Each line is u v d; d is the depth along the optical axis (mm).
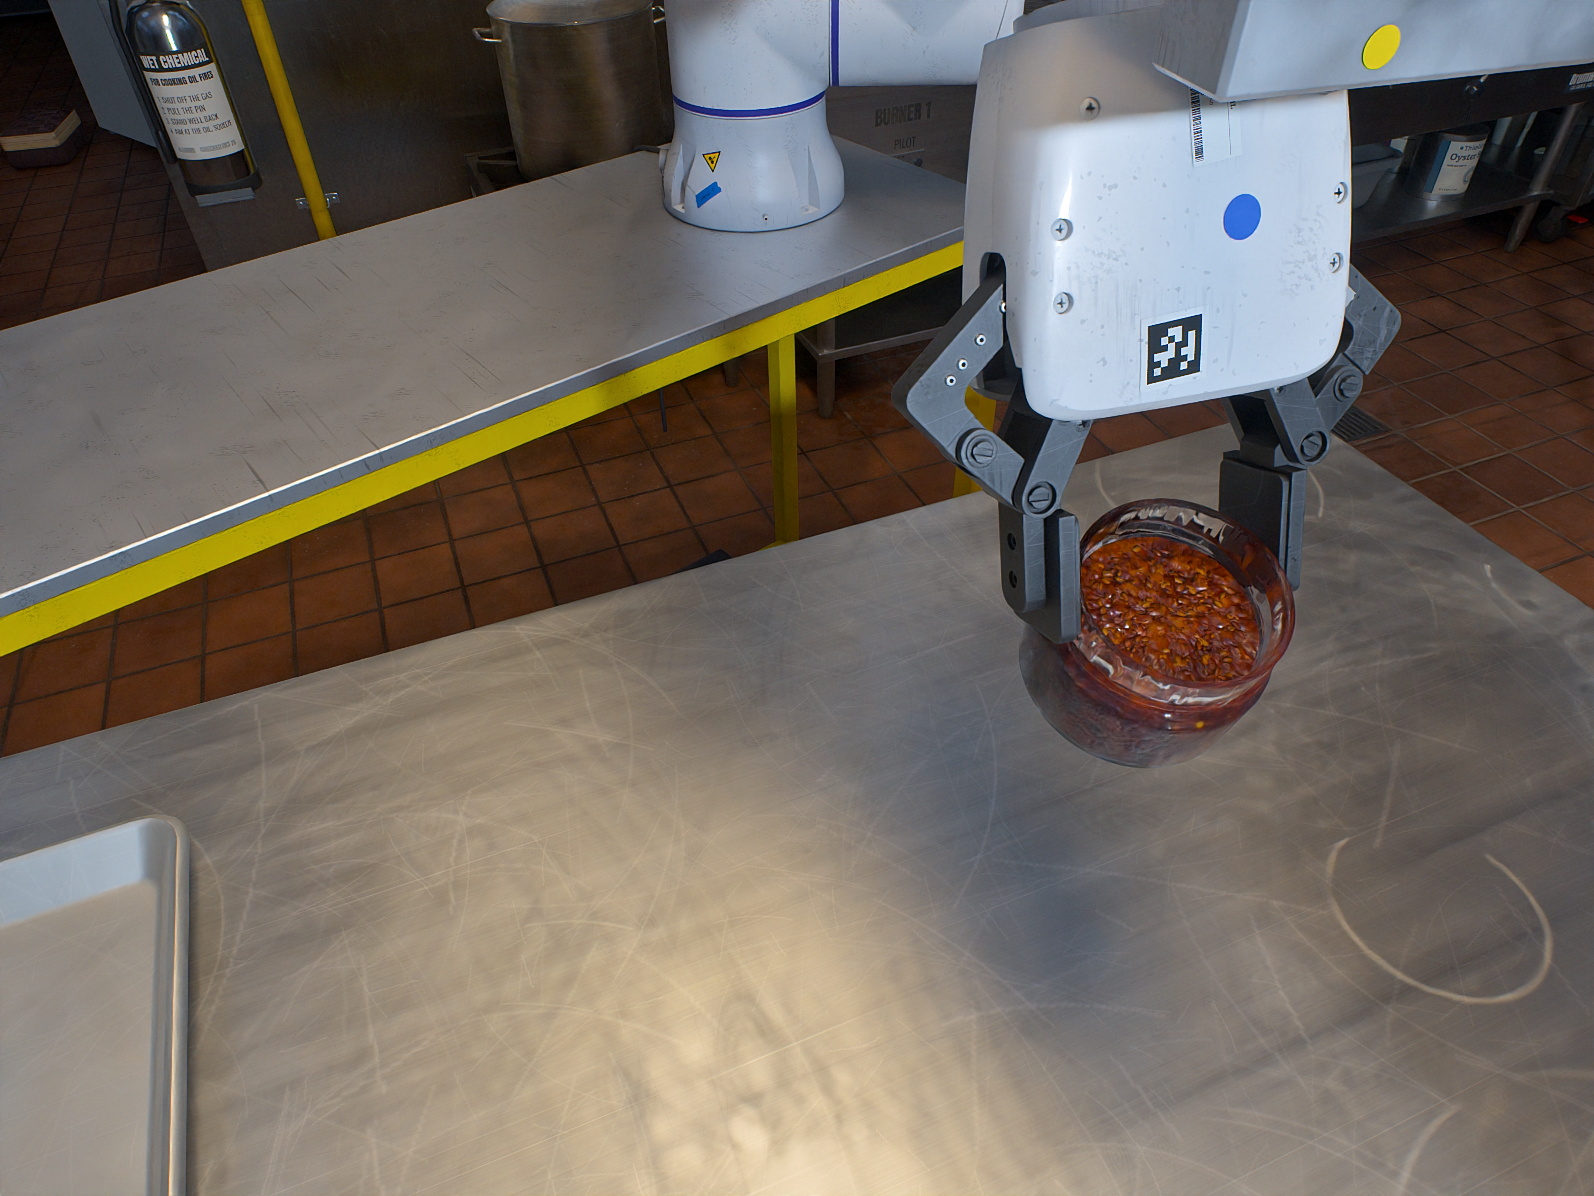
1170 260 269
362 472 792
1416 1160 399
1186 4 197
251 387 868
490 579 2082
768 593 654
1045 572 307
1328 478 731
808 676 600
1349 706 572
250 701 596
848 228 1083
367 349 912
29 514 741
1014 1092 422
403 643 1949
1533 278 2956
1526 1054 428
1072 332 271
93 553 705
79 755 569
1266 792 530
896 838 515
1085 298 269
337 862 513
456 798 540
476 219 1126
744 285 988
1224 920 477
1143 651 319
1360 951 464
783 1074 430
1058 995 452
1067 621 305
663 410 1541
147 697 1861
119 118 4039
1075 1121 413
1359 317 311
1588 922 472
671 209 1114
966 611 637
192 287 1016
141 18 2160
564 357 892
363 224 2711
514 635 632
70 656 1946
